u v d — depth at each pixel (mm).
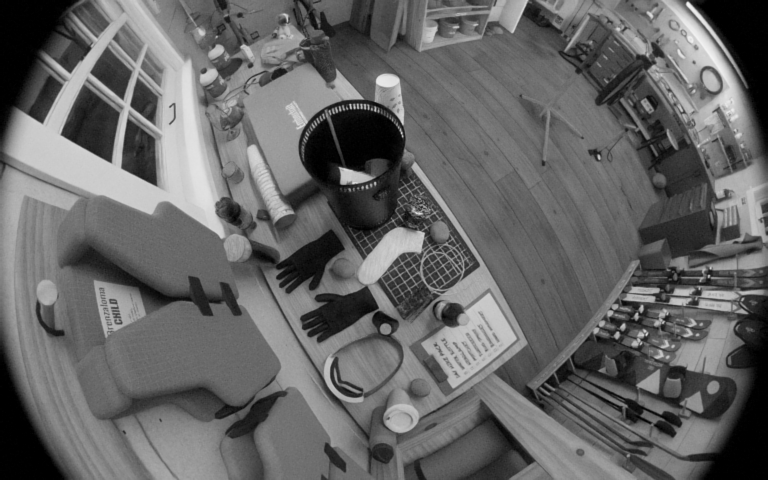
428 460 481
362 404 648
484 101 1859
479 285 709
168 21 528
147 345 123
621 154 1813
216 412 211
